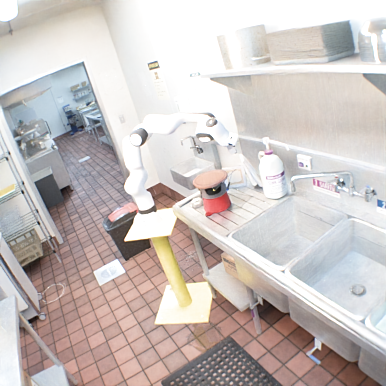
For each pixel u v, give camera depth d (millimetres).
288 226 1953
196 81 2511
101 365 2164
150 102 3603
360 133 1381
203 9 1968
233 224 1813
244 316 2253
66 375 1971
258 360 1873
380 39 823
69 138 12141
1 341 1354
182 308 2497
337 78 1353
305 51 1118
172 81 2881
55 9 3020
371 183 1411
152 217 2136
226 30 1884
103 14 3629
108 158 7381
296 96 1653
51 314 2858
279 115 1851
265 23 1576
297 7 1338
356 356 1106
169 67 2801
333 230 1491
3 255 2534
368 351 904
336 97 1414
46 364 2268
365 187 1386
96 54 3748
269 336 2019
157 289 2820
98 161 7428
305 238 1957
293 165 1900
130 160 1952
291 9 1375
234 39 1455
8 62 3247
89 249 3818
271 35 1237
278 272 1314
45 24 3326
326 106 1498
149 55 3046
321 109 1537
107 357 2226
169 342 2226
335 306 1090
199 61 2333
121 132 4200
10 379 1115
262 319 2173
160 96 3270
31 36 3290
